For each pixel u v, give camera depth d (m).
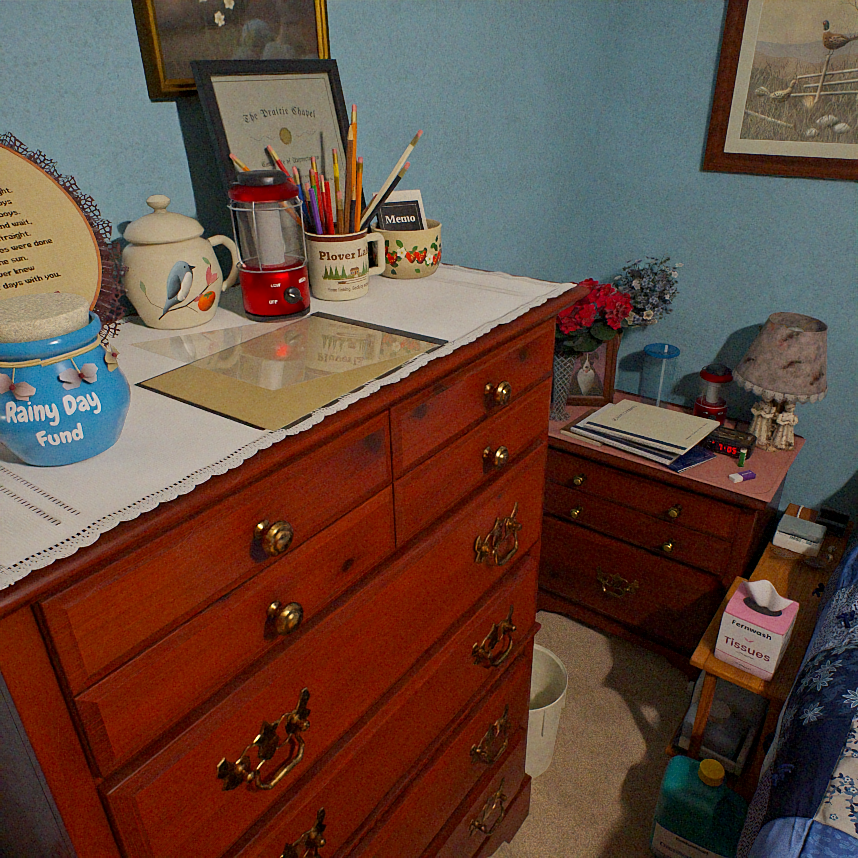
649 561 1.862
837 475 1.905
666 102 1.806
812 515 1.881
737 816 1.408
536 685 1.767
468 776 1.225
